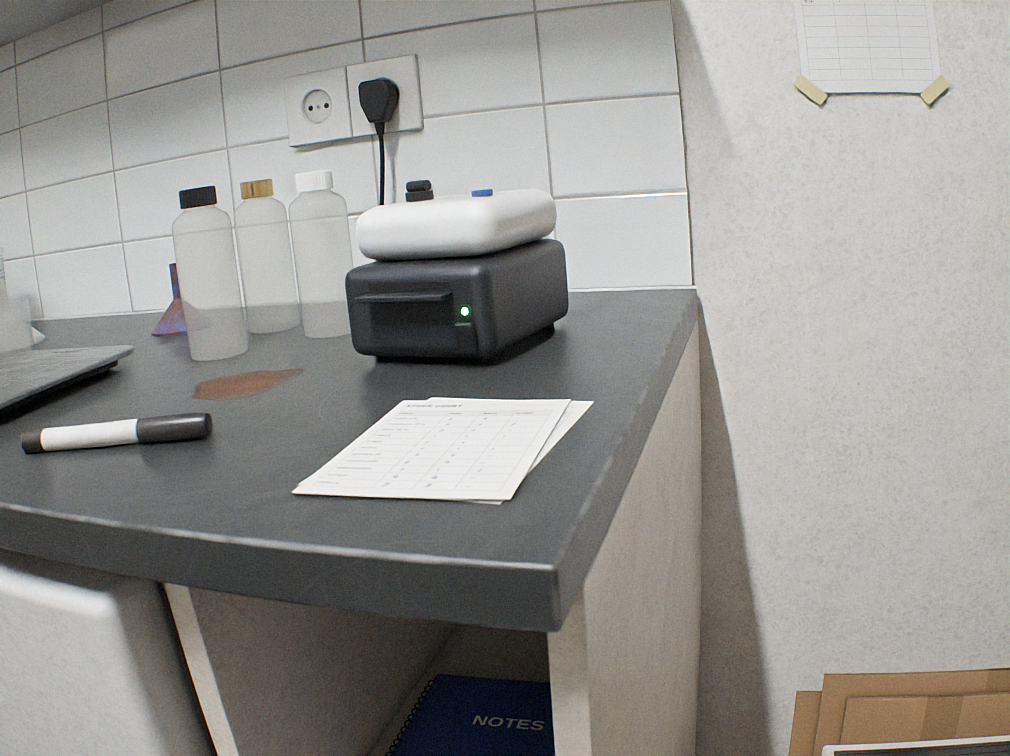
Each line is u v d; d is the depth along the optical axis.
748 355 0.855
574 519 0.333
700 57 0.788
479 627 0.773
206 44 0.946
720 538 0.918
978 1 0.676
